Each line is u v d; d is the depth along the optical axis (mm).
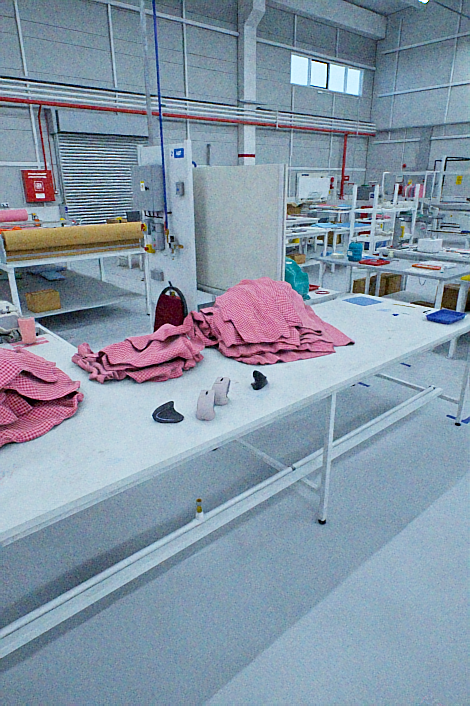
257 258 3400
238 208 3430
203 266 3936
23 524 1227
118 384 2054
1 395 1624
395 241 5611
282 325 2410
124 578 1762
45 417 1755
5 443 1596
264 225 3265
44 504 1294
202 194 3716
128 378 2115
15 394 1725
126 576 1767
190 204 3611
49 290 5341
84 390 1997
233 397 1924
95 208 12350
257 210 3283
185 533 1976
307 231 8101
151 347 2147
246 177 3289
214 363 2283
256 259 3411
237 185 3379
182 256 3859
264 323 2410
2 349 1848
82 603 1660
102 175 12231
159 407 1722
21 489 1357
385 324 2881
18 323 2698
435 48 16395
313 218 10821
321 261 5404
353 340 2577
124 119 11867
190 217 3642
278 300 2530
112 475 1419
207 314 2540
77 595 1712
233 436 1710
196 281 4068
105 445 1580
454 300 5303
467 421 3325
